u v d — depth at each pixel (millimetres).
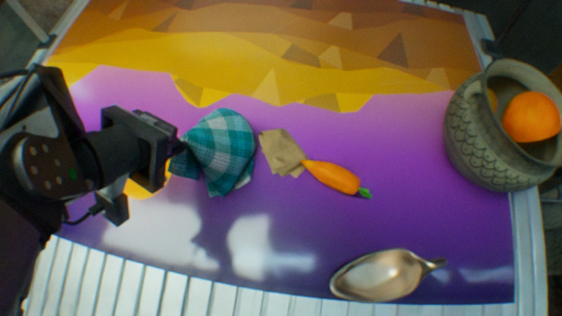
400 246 444
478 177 372
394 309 414
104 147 235
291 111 555
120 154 252
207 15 688
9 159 124
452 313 392
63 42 697
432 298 405
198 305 417
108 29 698
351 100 562
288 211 476
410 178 491
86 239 461
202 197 490
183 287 429
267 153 482
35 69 160
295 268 438
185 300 431
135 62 632
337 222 466
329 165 464
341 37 636
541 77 343
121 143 255
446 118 415
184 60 623
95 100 591
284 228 465
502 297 391
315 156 515
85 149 221
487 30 660
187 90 586
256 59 613
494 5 708
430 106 553
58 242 465
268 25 659
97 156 229
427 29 651
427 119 540
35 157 139
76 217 478
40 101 178
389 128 534
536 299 381
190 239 461
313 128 538
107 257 460
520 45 814
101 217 478
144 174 309
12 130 164
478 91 336
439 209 465
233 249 453
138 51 647
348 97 565
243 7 694
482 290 401
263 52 621
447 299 401
